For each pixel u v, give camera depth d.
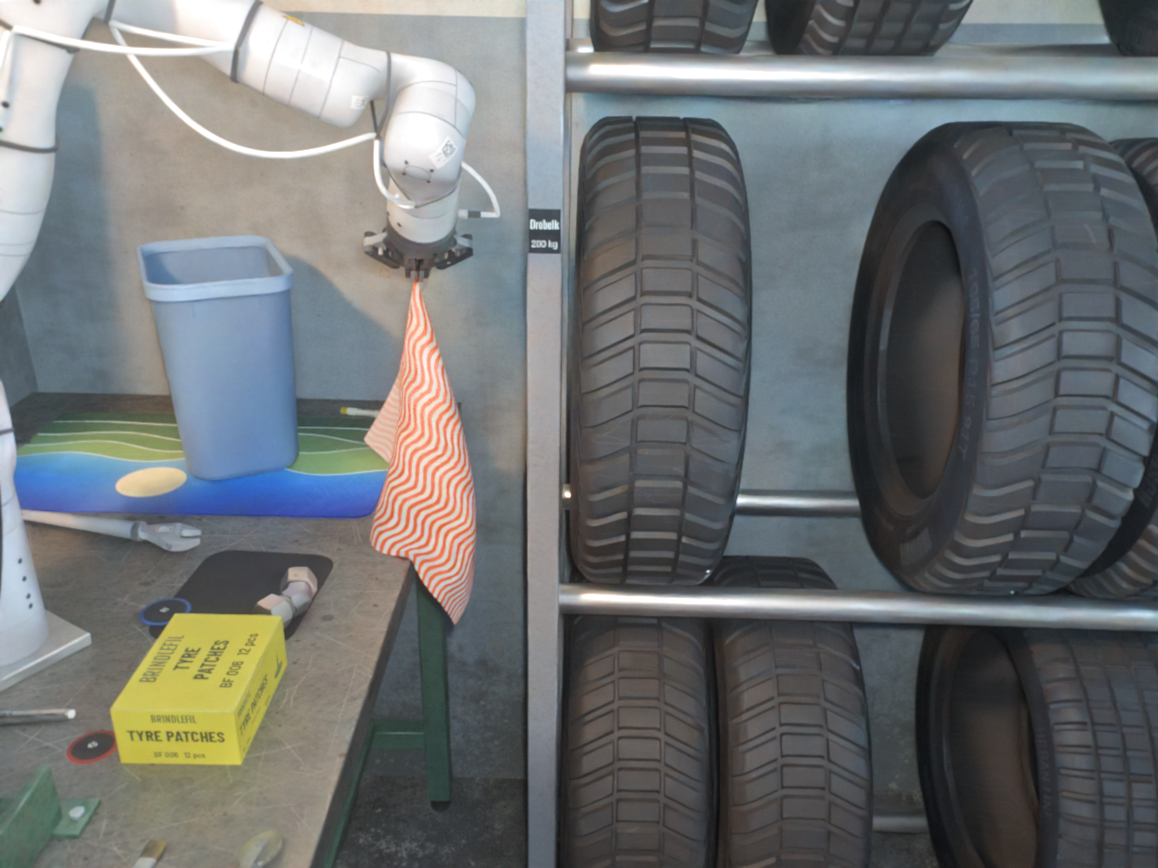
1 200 0.831
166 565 1.246
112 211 1.650
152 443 1.565
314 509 1.378
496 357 1.742
